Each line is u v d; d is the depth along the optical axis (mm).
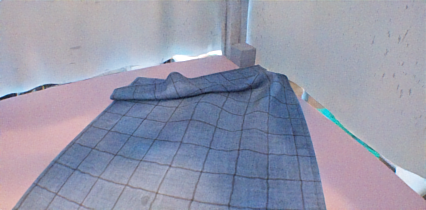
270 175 193
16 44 290
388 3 163
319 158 209
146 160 207
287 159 209
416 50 150
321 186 178
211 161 209
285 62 351
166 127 252
